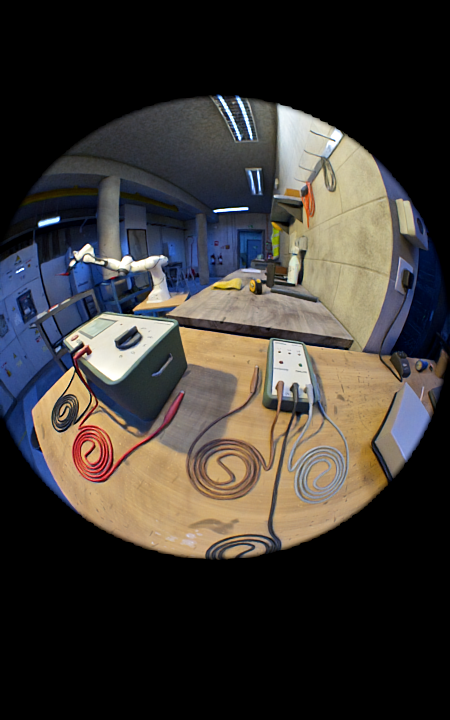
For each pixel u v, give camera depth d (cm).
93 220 135.5
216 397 16.8
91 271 187.0
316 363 20.2
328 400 13.4
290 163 41.2
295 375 15.7
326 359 20.6
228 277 98.9
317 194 30.7
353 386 13.7
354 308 25.3
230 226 436.6
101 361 11.0
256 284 54.7
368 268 17.0
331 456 6.3
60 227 76.6
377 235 9.8
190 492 5.8
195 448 10.6
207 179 160.4
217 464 8.9
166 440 11.1
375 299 16.0
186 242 523.9
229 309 43.0
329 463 5.6
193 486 6.4
